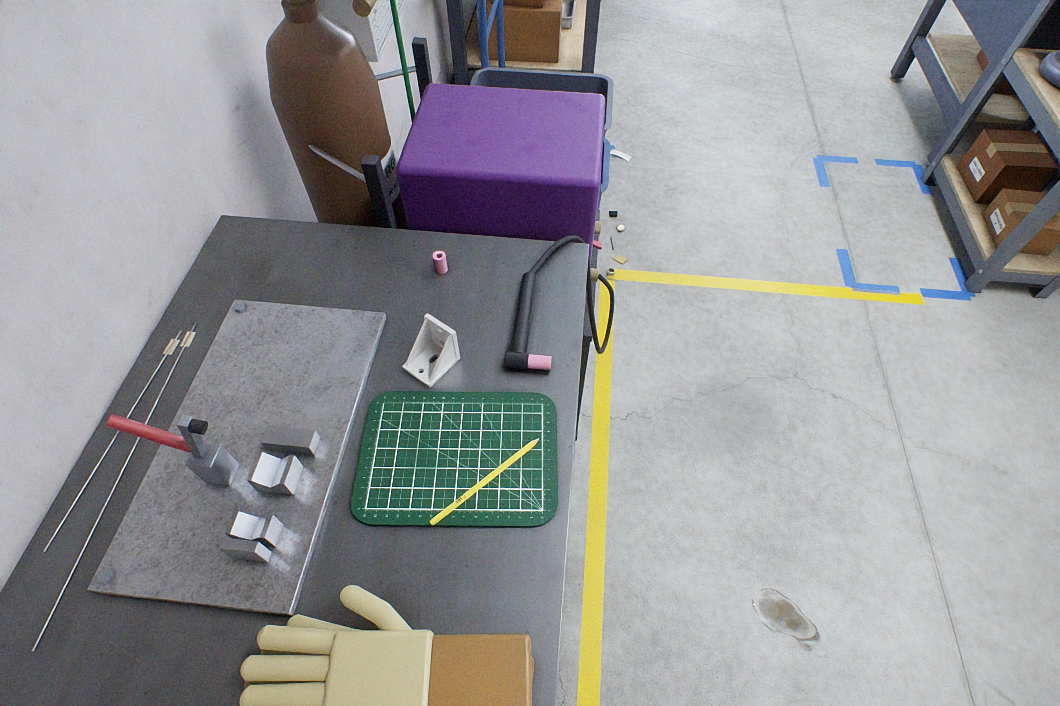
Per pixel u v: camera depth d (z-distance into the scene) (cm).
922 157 240.3
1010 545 151.4
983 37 217.0
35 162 64.4
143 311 82.8
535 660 59.0
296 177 123.8
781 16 305.2
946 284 201.5
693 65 278.7
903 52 262.1
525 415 74.2
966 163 212.6
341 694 54.2
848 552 150.3
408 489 68.7
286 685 55.1
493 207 100.5
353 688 54.5
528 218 101.7
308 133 96.9
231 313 82.4
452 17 217.9
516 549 65.3
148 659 59.0
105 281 75.6
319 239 92.4
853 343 187.4
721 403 174.9
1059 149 166.8
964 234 204.2
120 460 71.2
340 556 64.8
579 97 107.4
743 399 175.7
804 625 140.6
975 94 210.7
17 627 60.7
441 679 55.2
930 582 146.2
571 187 95.2
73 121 68.7
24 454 66.3
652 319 192.7
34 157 64.2
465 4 268.2
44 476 69.2
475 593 62.6
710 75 273.9
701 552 150.2
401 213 119.9
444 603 62.1
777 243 212.4
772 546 151.1
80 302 72.0
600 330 189.8
